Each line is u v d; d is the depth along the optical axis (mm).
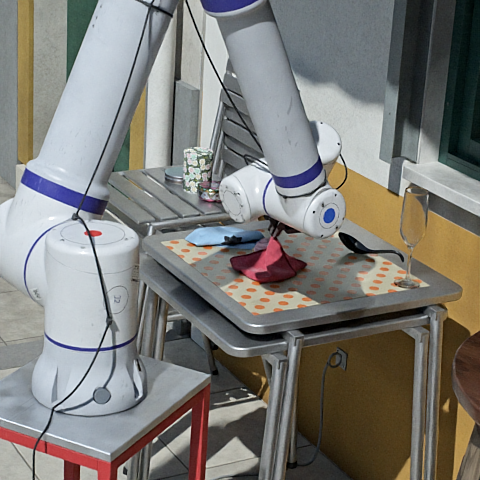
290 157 2379
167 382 2312
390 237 3352
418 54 3147
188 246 3048
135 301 2190
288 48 3688
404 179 3270
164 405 2230
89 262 2105
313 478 3644
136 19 2234
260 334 2720
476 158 3135
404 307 2821
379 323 2810
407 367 3352
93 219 2288
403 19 3060
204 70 4154
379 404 3487
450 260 3141
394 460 3455
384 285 2893
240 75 2297
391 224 3341
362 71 3377
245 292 2807
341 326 2783
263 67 2271
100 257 2105
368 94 3366
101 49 2241
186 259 2969
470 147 3150
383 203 3362
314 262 2999
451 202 3030
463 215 3078
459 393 2109
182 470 3642
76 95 2253
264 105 2316
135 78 2262
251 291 2815
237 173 2565
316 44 3557
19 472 3580
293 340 2670
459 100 3156
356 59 3395
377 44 3305
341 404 3658
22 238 2245
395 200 3313
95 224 2214
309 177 2412
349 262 3013
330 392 3703
